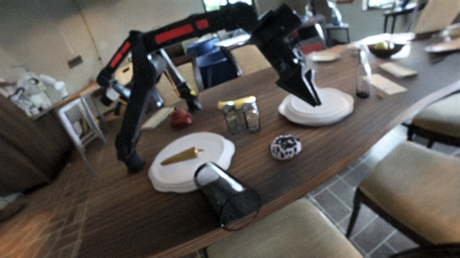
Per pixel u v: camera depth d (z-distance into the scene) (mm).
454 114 813
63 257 1256
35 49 3239
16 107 2208
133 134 560
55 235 1475
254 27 373
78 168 2509
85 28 3413
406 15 2714
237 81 1133
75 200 1868
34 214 1833
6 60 3064
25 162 2079
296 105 672
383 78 740
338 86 780
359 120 556
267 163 522
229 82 1155
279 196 425
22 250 1437
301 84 362
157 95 1478
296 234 609
